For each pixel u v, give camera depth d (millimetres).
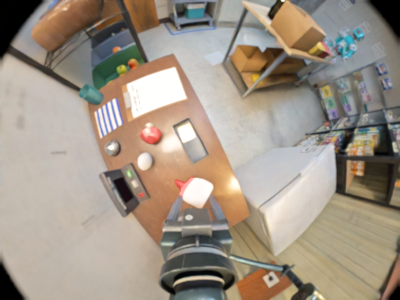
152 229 437
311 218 519
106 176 276
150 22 775
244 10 374
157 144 418
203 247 68
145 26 805
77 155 239
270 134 1342
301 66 936
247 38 1173
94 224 209
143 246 356
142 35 894
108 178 282
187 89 419
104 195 310
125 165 381
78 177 221
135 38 224
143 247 352
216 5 648
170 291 51
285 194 445
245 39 1164
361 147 395
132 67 458
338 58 664
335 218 456
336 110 1214
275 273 403
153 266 321
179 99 413
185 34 1014
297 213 471
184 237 83
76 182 207
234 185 488
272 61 871
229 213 496
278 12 233
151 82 383
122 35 347
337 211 485
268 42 1253
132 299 136
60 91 162
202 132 445
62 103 180
